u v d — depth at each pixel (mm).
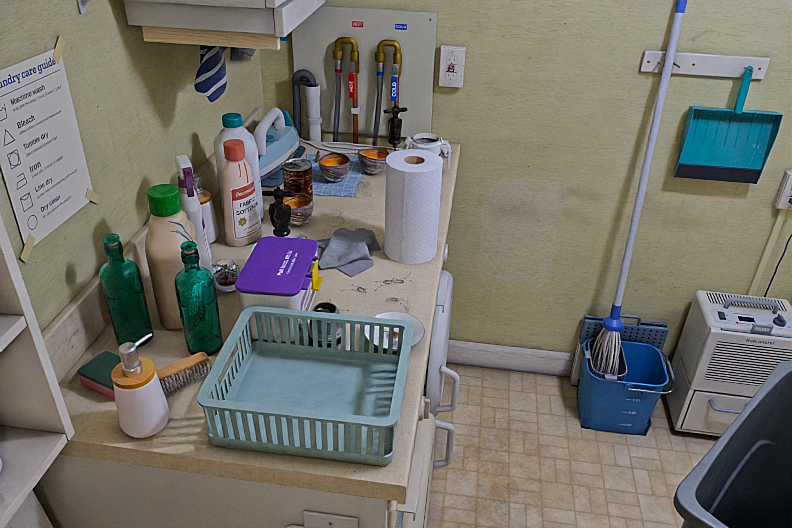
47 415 893
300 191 1686
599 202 2162
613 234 2216
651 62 1890
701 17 1824
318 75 2054
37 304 1102
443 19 1925
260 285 1202
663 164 2062
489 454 2224
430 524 1990
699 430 2262
